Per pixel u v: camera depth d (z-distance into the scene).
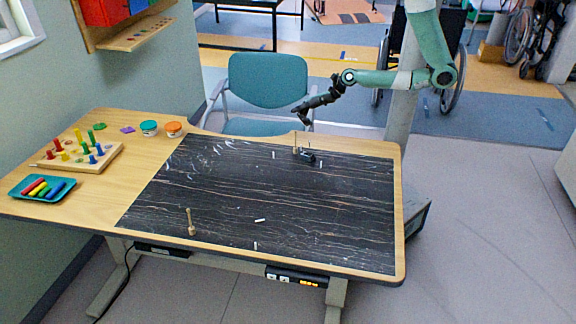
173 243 1.203
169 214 1.298
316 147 1.626
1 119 1.468
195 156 1.567
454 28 3.002
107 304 1.846
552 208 2.437
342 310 1.853
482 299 1.910
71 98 1.802
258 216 1.293
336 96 1.594
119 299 1.895
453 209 2.421
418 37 1.419
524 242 2.209
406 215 1.952
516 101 3.586
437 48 1.415
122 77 2.159
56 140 1.515
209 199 1.360
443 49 1.422
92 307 1.810
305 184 1.429
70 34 1.746
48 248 1.791
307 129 1.968
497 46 4.205
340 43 4.802
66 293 1.921
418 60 1.606
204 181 1.439
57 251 1.850
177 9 2.667
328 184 1.430
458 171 2.733
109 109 1.874
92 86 1.930
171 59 2.676
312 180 1.448
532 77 4.012
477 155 2.891
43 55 1.617
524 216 2.377
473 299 1.909
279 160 1.549
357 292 1.934
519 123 3.268
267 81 2.289
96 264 2.063
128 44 1.894
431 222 2.329
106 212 1.305
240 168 1.505
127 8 1.889
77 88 1.831
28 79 1.561
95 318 1.814
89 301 1.886
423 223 2.160
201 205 1.335
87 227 1.252
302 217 1.291
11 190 1.363
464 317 1.831
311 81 3.913
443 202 2.472
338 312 1.795
